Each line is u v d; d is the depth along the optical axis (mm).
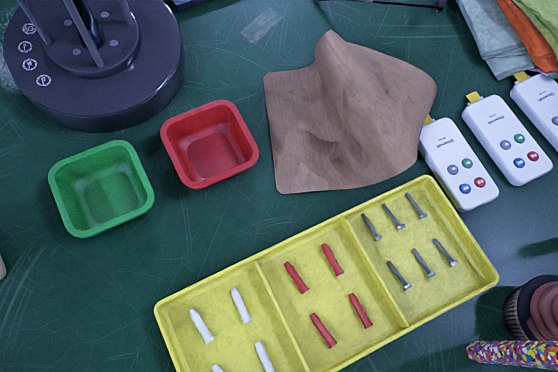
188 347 359
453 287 384
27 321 365
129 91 402
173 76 419
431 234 400
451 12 492
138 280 379
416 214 406
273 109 437
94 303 371
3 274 369
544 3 459
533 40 451
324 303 375
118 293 375
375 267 374
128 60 406
